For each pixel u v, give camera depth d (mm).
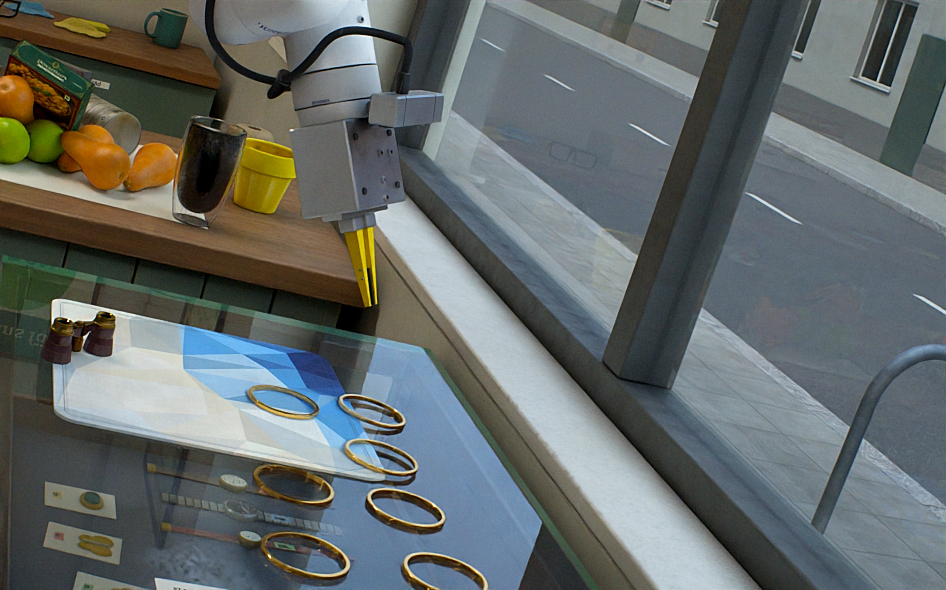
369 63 1238
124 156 2093
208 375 1452
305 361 1590
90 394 1305
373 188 1241
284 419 1404
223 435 1316
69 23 3651
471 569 1207
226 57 1205
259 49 3439
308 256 2118
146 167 2164
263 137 2538
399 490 1321
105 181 2079
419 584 1152
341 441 1396
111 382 1350
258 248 2073
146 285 2039
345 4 1151
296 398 1470
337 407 1483
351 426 1443
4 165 2069
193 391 1397
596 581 1310
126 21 3951
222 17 1168
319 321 2125
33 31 3446
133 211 2053
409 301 1976
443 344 1817
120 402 1311
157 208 2109
